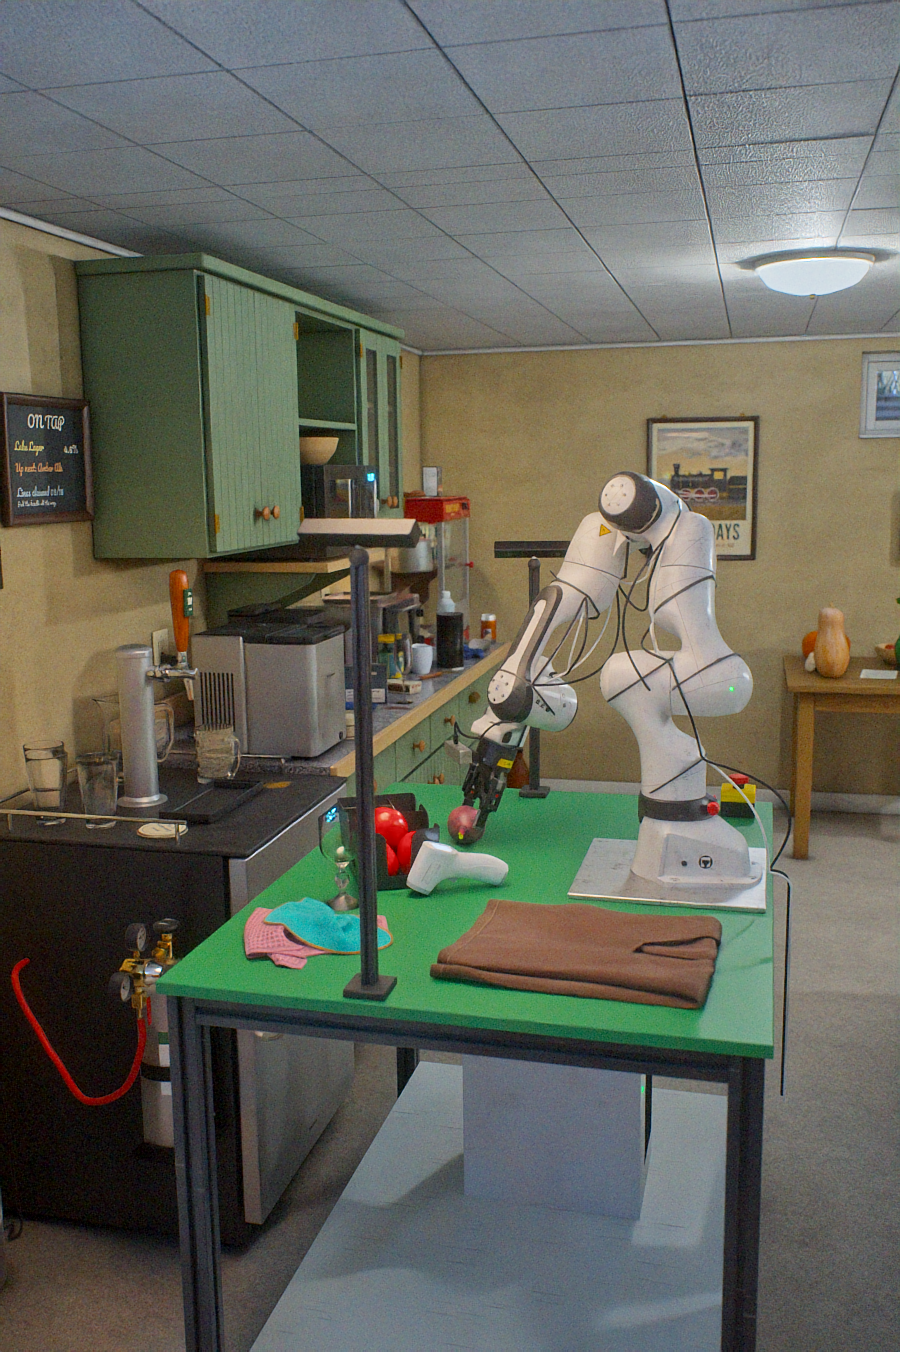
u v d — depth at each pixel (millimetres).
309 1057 2766
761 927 1890
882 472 5482
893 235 3112
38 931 2537
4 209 2624
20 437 2707
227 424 3020
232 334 3034
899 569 5531
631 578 5840
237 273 3028
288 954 1786
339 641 3169
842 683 4916
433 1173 2434
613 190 2563
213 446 2946
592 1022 1575
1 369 2662
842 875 4868
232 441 3052
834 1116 3067
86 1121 2586
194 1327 1818
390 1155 2500
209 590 3684
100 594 3092
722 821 2101
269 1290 2445
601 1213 2287
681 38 1662
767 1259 2518
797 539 5620
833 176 2470
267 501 3281
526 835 2384
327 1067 2888
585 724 6014
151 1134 2378
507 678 2172
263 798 2776
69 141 2123
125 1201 2595
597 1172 2275
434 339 5426
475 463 5937
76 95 1869
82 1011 2542
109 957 2504
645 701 2052
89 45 1653
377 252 3251
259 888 2454
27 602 2782
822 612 5014
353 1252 2191
